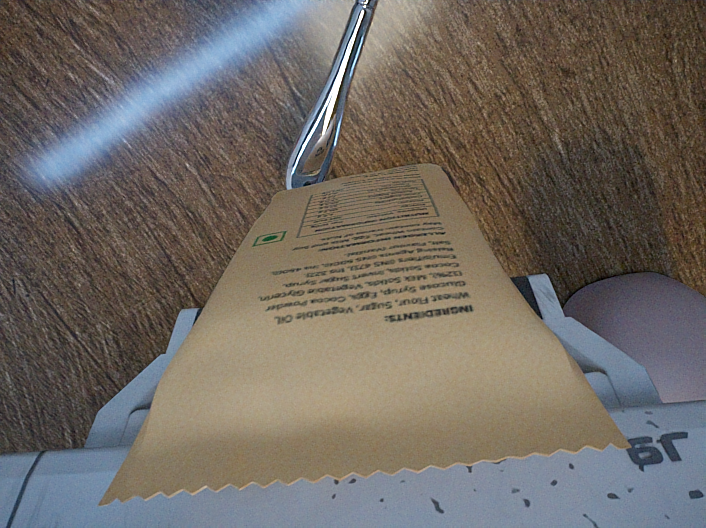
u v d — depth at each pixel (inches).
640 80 10.25
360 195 6.56
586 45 10.05
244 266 5.08
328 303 4.19
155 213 11.36
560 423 3.23
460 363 3.67
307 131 10.26
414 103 10.48
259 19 10.00
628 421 3.79
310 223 5.91
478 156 10.82
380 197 6.34
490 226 11.34
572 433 3.14
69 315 12.26
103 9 9.98
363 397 3.63
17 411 13.23
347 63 9.86
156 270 11.82
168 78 10.39
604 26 9.93
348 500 3.63
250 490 3.77
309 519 3.57
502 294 4.04
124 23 10.06
